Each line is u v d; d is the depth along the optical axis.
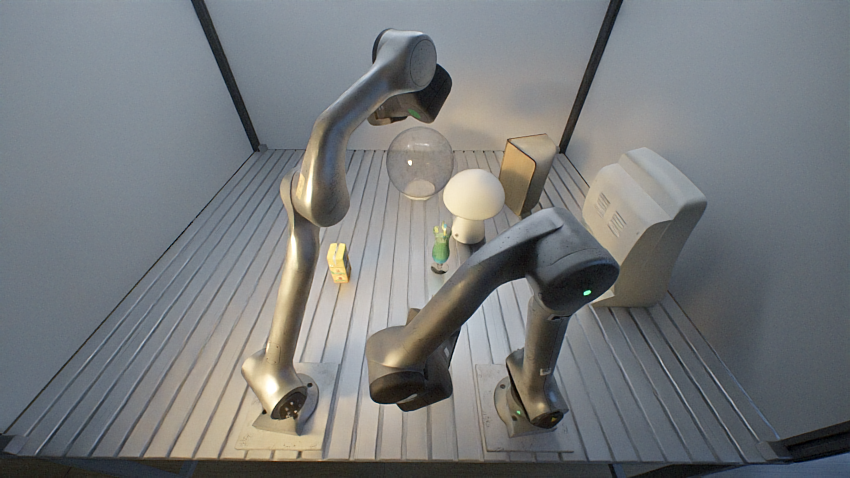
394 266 0.879
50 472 1.117
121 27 0.767
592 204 0.758
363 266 0.864
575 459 0.528
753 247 0.600
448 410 0.585
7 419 0.559
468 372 0.639
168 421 0.569
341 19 1.054
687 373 0.646
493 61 1.142
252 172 1.247
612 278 0.235
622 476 0.946
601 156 1.102
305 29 1.075
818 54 0.504
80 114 0.675
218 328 0.714
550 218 0.252
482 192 0.776
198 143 1.037
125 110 0.779
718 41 0.673
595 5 1.022
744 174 0.617
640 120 0.909
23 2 0.577
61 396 0.608
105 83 0.729
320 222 0.375
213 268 0.854
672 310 0.756
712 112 0.686
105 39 0.728
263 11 1.039
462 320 0.271
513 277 0.279
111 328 0.713
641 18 0.908
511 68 1.159
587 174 1.193
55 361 0.632
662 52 0.828
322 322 0.727
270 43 1.106
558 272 0.225
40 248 0.606
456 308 0.262
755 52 0.598
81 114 0.677
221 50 1.113
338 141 0.355
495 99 1.240
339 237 0.971
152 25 0.855
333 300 0.775
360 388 0.626
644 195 0.620
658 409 0.588
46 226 0.615
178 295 0.786
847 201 0.468
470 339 0.696
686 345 0.687
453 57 1.134
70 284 0.658
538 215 0.259
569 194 1.137
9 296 0.560
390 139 1.365
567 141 1.336
